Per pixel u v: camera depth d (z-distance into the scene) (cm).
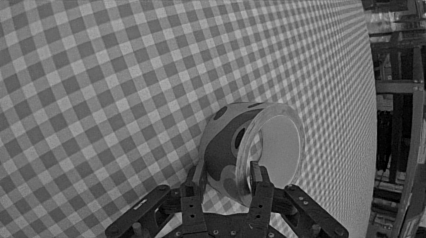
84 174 13.5
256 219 10.1
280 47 26.6
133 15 15.1
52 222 11.8
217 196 21.5
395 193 156.5
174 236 9.7
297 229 11.7
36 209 11.1
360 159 56.0
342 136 42.9
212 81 20.2
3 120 9.8
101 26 13.7
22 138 10.7
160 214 13.9
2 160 9.7
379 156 184.6
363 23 54.9
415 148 71.0
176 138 18.2
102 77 14.1
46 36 11.3
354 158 51.3
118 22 14.4
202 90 19.6
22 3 9.7
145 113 16.4
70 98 12.8
